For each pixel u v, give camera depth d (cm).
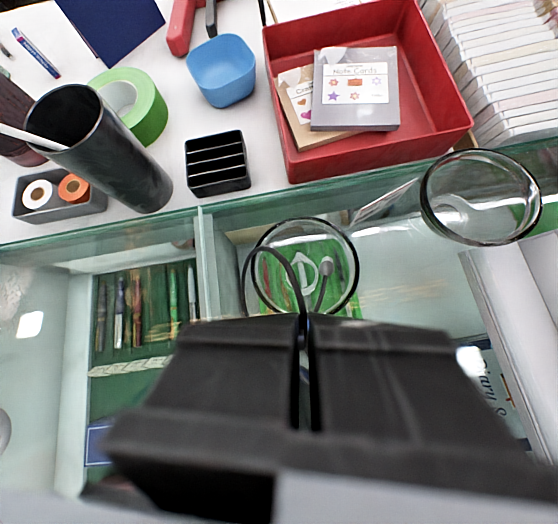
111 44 38.3
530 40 28.7
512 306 20.7
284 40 33.6
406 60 33.4
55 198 32.1
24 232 33.5
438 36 33.0
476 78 28.5
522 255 21.7
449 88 27.1
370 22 33.1
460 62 29.9
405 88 32.5
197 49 33.0
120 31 38.1
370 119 29.2
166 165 33.8
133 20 38.3
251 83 32.6
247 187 30.7
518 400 19.7
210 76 36.0
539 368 19.4
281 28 32.2
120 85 34.4
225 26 39.7
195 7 40.3
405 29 32.7
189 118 35.5
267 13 39.4
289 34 33.0
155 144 35.0
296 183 30.4
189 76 37.7
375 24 33.5
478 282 21.7
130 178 25.1
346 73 31.2
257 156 32.6
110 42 38.1
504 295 21.0
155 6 39.1
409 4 31.1
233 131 30.5
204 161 30.0
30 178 33.0
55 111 22.4
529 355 19.7
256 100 35.1
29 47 36.1
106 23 36.5
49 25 44.7
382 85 30.1
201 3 40.9
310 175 29.1
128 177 24.9
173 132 35.2
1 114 29.4
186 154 30.4
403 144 25.9
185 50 37.8
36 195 32.5
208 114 35.4
